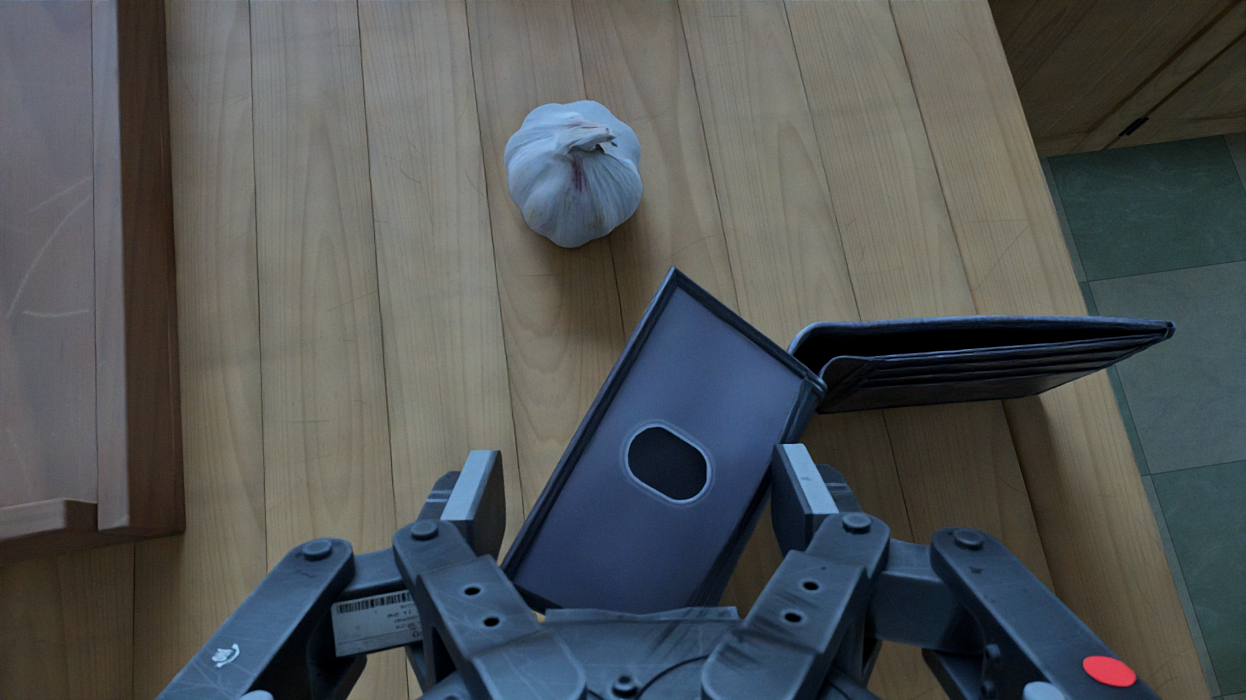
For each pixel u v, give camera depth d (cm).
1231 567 116.9
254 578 27.3
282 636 12.5
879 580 14.7
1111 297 127.9
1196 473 120.5
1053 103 108.1
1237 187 133.5
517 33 33.3
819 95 32.8
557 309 30.1
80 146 30.8
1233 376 124.7
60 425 27.9
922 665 27.0
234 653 12.2
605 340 29.8
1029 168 32.1
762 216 31.3
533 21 33.5
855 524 15.0
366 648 14.9
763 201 31.5
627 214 28.8
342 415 28.9
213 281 30.2
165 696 11.3
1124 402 123.3
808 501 16.4
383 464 28.4
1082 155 134.6
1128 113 112.6
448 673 13.4
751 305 30.3
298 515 27.9
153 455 26.3
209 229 30.7
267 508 28.0
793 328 30.1
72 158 30.6
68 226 29.9
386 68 32.8
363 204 31.1
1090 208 132.0
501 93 32.5
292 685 12.7
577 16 33.6
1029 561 27.9
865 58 33.3
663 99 32.6
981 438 29.1
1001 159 32.1
